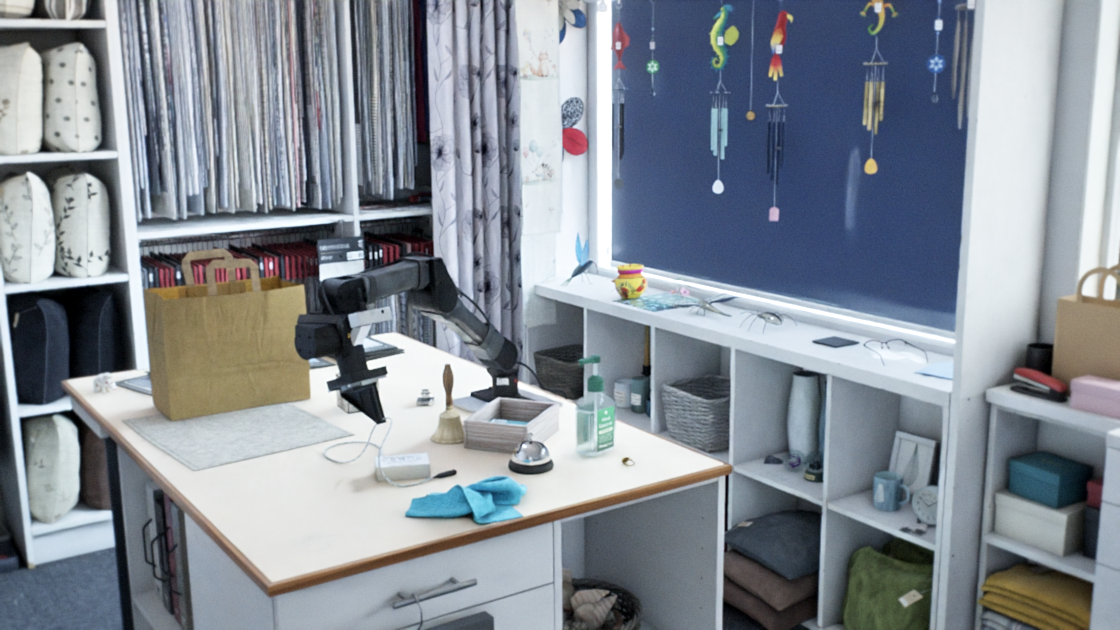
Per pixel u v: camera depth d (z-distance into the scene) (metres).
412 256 2.353
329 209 4.568
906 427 3.420
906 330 3.418
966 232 2.798
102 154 3.832
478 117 4.448
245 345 2.549
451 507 1.967
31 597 3.705
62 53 3.754
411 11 4.430
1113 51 2.825
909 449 3.336
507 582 1.962
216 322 2.500
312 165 4.310
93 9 3.891
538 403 2.417
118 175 3.895
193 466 2.212
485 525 1.914
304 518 1.953
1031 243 2.940
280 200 4.269
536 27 4.251
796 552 3.401
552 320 4.534
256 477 2.155
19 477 3.852
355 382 2.137
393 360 3.031
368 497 2.047
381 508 1.994
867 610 3.230
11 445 3.901
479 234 4.544
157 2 3.925
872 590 3.229
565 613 2.402
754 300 3.913
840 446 3.306
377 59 4.363
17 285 3.765
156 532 2.555
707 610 2.288
